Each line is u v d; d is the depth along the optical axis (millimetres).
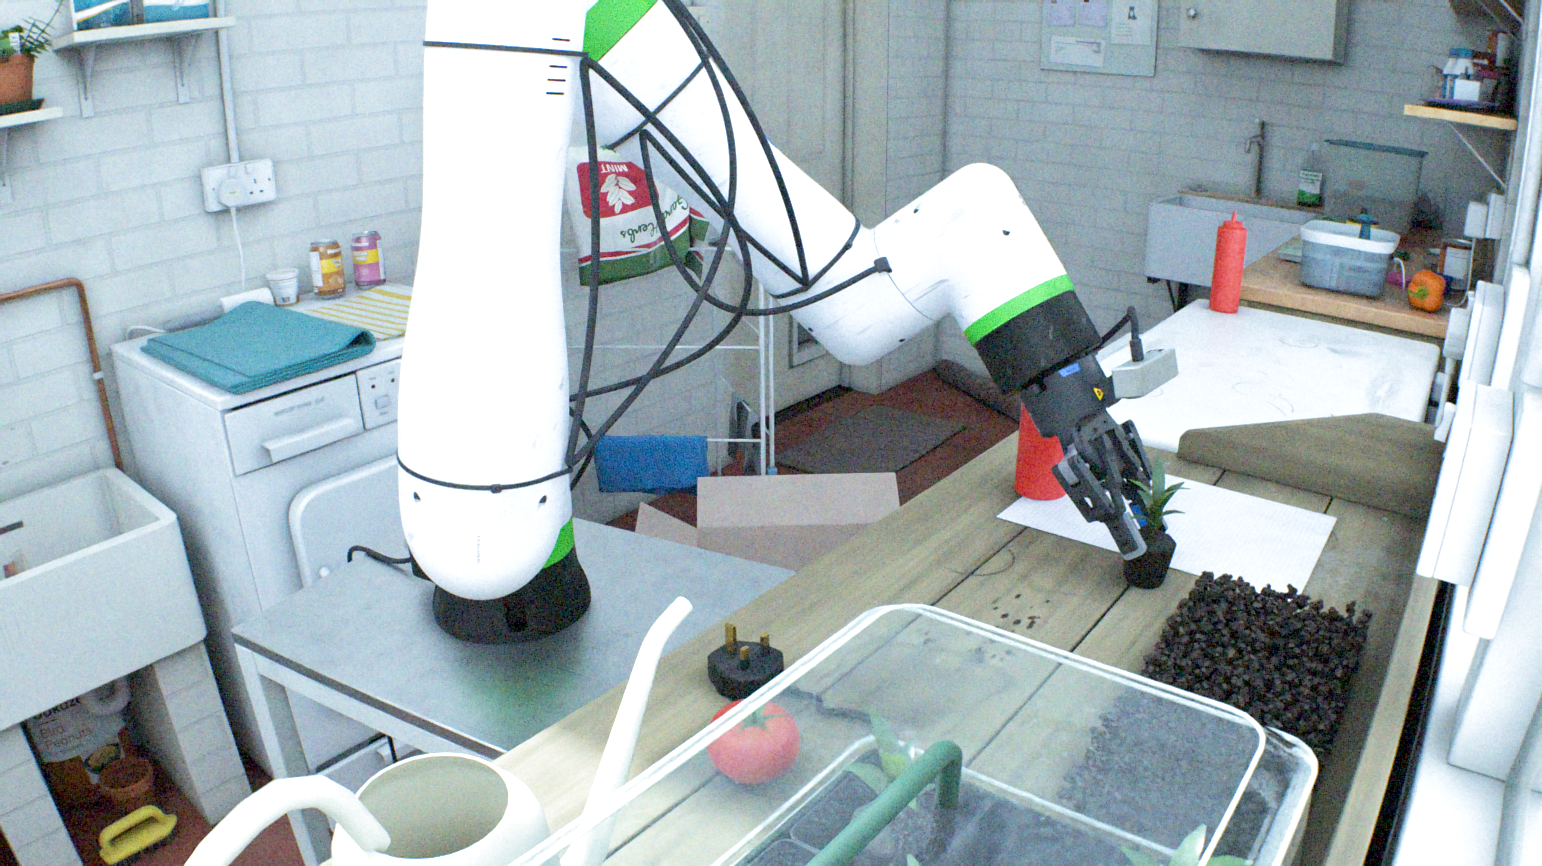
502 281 649
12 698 1337
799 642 793
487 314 651
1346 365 1517
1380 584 853
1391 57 2834
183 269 1790
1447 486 453
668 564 1068
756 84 3230
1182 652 702
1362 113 2953
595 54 763
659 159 829
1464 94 1643
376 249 1983
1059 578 881
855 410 3801
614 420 744
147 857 1612
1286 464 1054
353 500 1574
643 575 1046
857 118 3618
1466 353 878
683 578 1040
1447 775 489
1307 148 3104
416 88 2102
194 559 1692
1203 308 1838
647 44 772
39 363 1599
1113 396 835
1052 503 1022
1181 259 3066
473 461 677
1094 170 3602
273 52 1816
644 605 990
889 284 884
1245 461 1083
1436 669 613
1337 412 1310
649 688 520
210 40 1705
